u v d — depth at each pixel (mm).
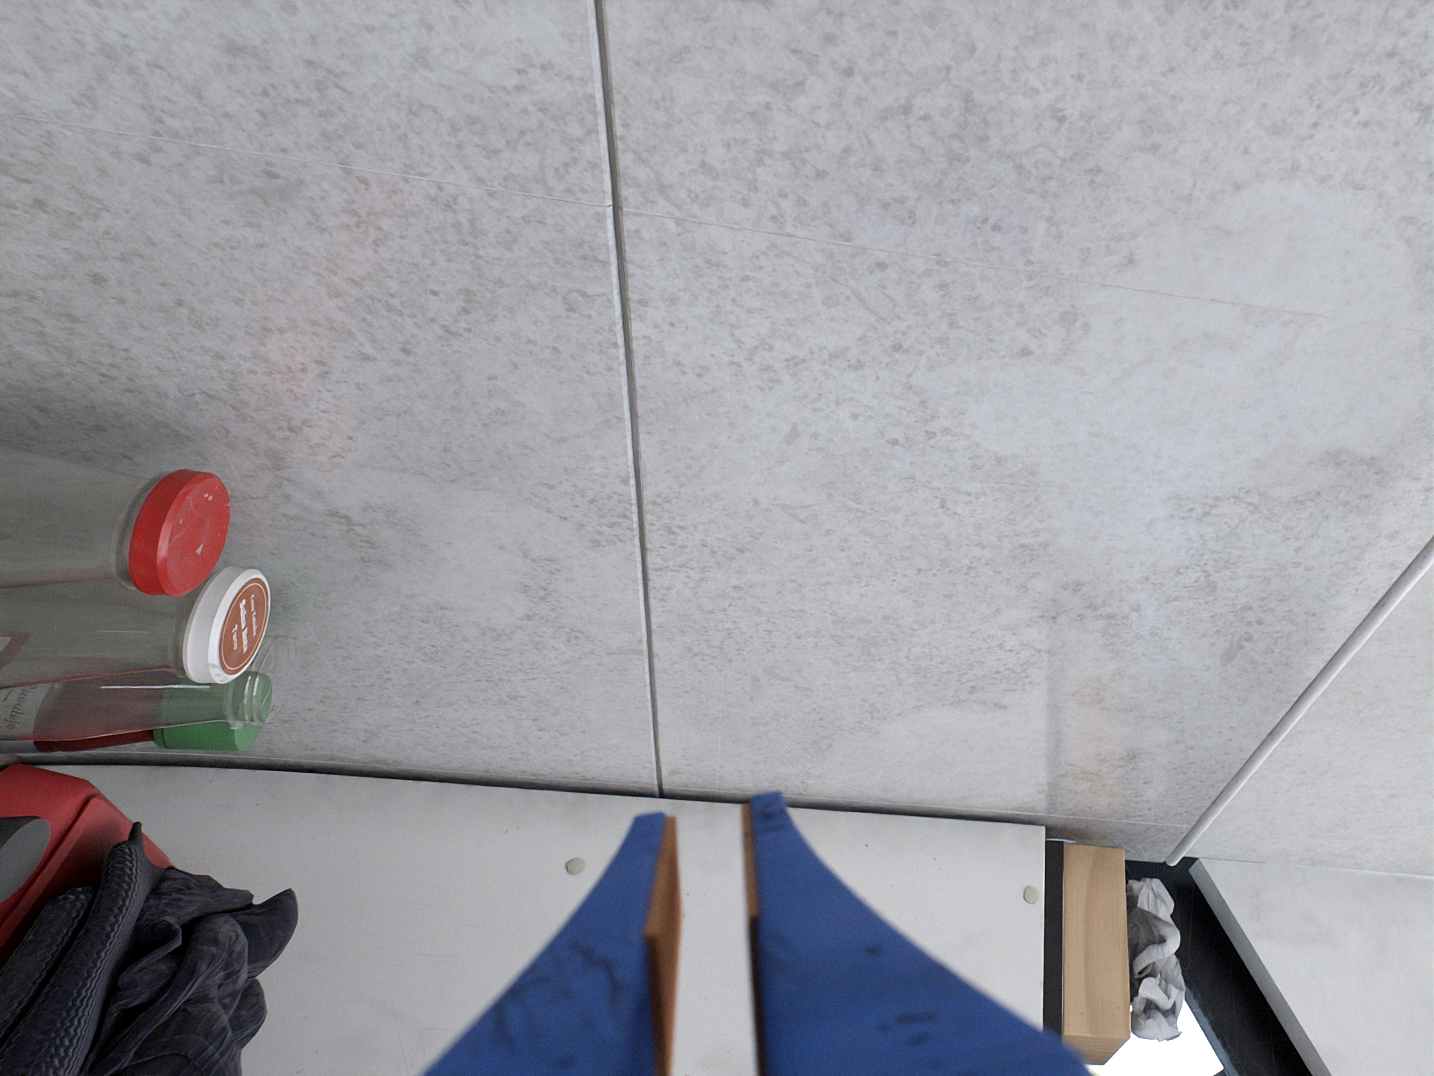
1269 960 889
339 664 669
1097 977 796
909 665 673
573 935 107
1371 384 486
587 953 102
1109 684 692
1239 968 924
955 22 358
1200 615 631
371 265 435
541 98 380
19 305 451
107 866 564
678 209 415
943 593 614
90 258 433
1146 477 536
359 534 569
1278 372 480
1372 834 885
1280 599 618
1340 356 473
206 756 760
